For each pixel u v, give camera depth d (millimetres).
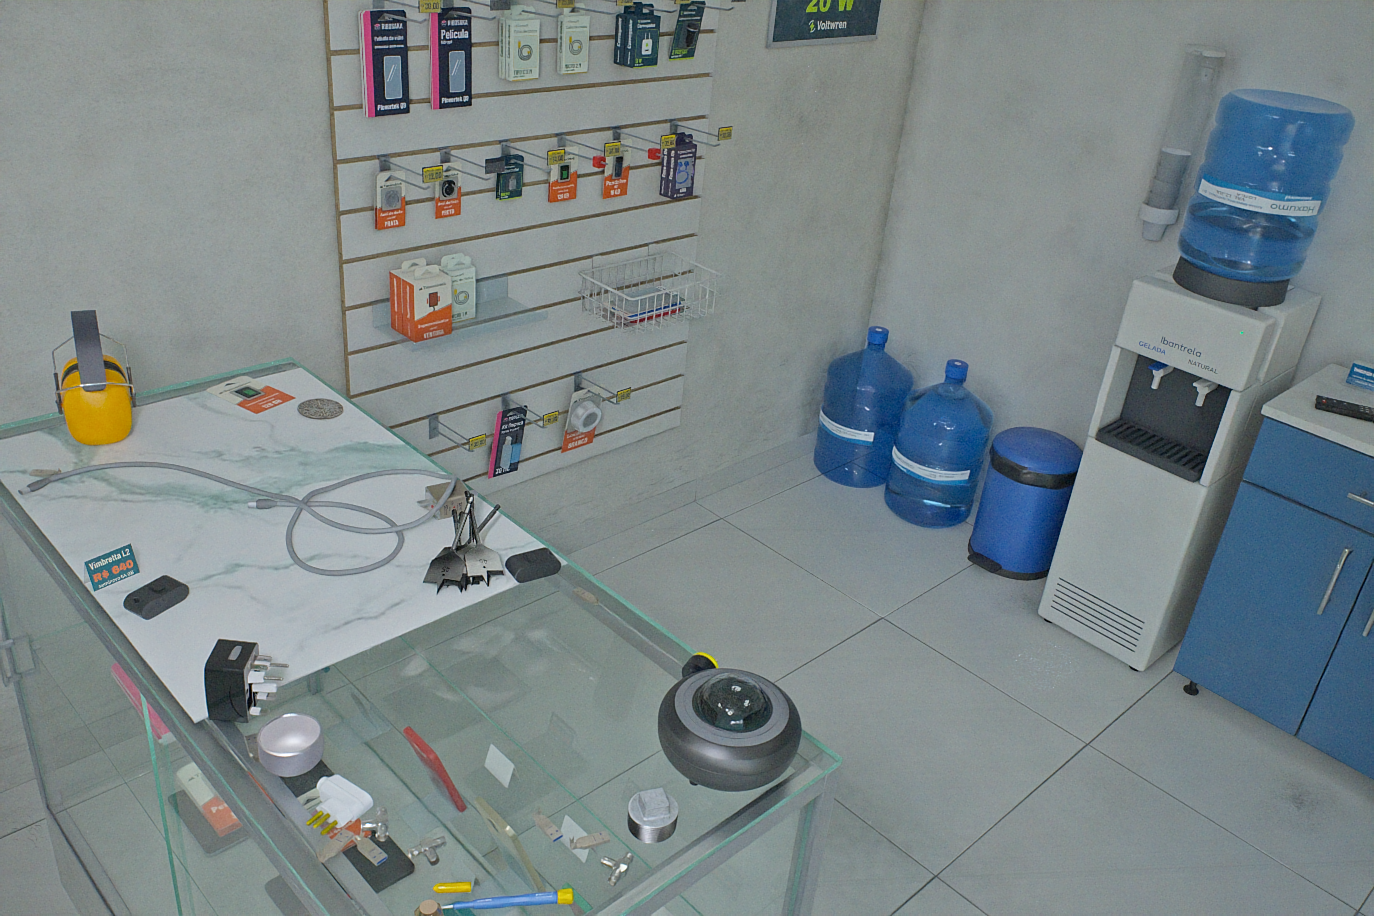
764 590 3116
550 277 2704
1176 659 2830
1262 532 2588
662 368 3112
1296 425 2470
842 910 2212
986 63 3209
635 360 3024
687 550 3252
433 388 2595
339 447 1677
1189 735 2755
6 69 1788
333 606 1352
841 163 3323
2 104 1803
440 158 2365
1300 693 2628
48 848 2173
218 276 2158
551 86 2487
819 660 2874
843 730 2657
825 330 3606
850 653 2911
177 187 2040
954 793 2513
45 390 2023
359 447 1682
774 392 3550
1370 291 2674
